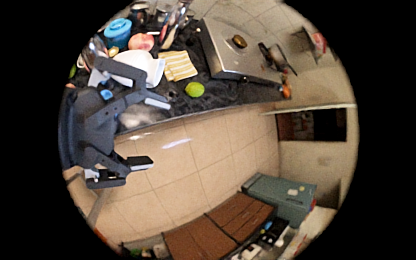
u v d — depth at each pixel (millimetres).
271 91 756
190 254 629
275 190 1308
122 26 138
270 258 519
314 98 1453
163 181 1096
